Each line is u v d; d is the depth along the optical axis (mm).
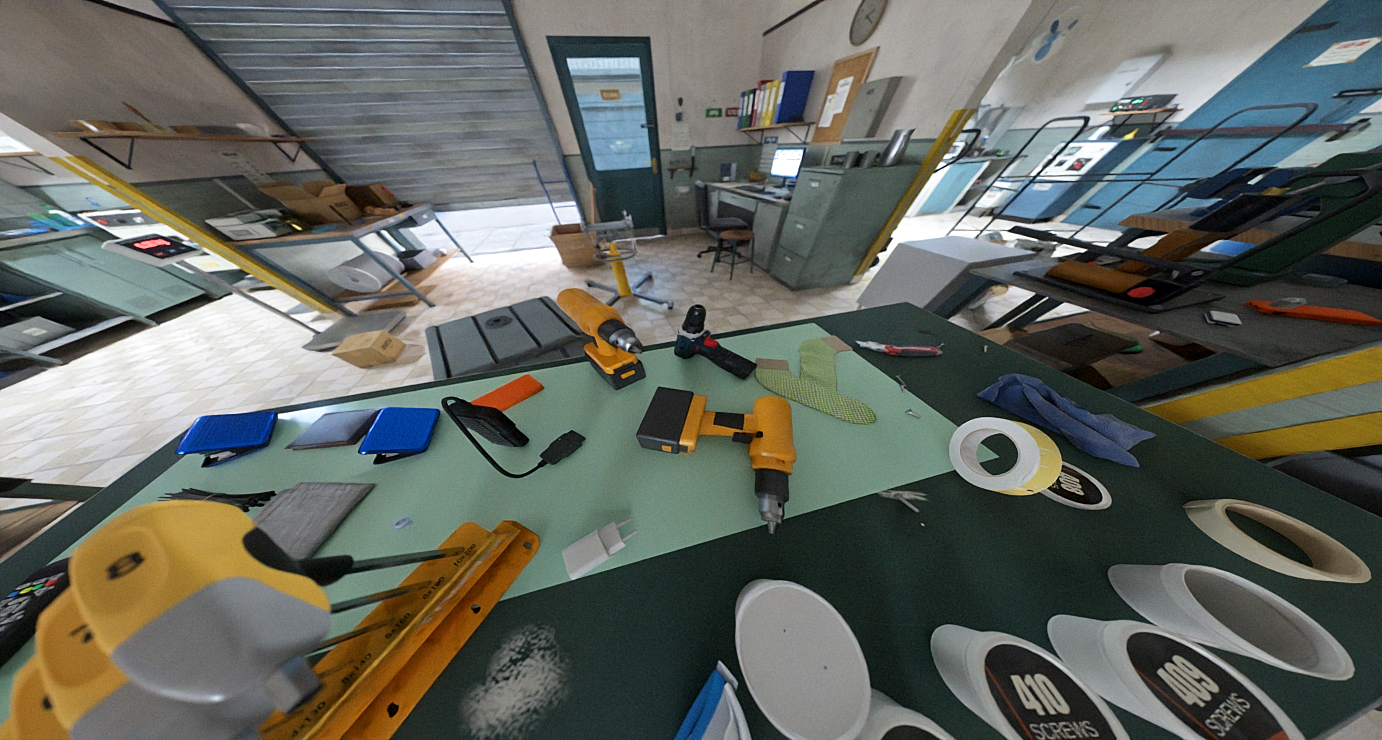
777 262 2395
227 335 2140
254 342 2036
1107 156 2912
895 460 378
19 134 1184
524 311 1202
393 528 324
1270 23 2251
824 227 1825
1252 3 2287
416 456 416
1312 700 210
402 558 195
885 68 1654
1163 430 397
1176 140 2738
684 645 248
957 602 262
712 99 2761
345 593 288
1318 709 207
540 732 214
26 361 1964
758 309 2101
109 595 103
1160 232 1033
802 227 1971
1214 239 623
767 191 2468
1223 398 410
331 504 359
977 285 880
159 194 1482
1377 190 443
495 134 2547
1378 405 325
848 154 1584
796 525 321
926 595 267
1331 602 252
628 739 210
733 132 3042
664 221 3725
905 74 1570
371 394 532
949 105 1432
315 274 2134
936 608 260
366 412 476
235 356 1896
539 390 514
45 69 1262
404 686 234
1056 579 273
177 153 1598
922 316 669
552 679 235
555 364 582
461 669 242
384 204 2492
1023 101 3492
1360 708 207
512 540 318
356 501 359
